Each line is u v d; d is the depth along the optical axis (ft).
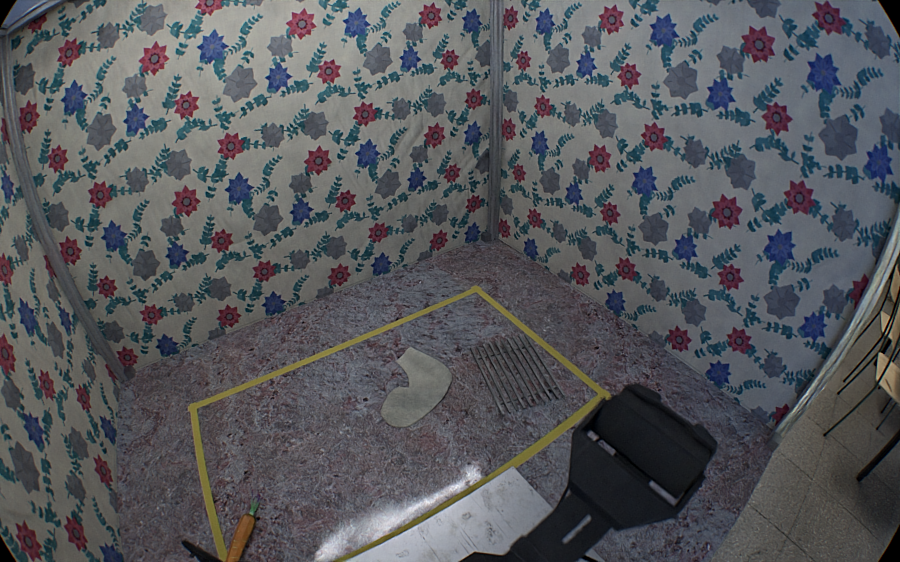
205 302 2.888
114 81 1.658
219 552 1.548
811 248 1.557
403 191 3.545
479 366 2.783
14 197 1.300
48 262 1.748
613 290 3.193
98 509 1.355
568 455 2.159
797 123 1.394
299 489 1.980
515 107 3.426
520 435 2.312
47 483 0.979
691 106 1.989
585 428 0.847
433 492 2.002
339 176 3.108
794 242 1.658
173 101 2.022
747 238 1.962
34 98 1.247
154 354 2.756
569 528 0.692
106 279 2.228
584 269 3.427
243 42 2.109
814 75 1.163
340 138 2.943
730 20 1.466
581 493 0.724
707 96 1.857
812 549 2.560
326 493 1.973
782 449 4.146
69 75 1.385
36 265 1.558
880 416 3.780
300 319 3.317
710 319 2.392
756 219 1.864
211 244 2.710
